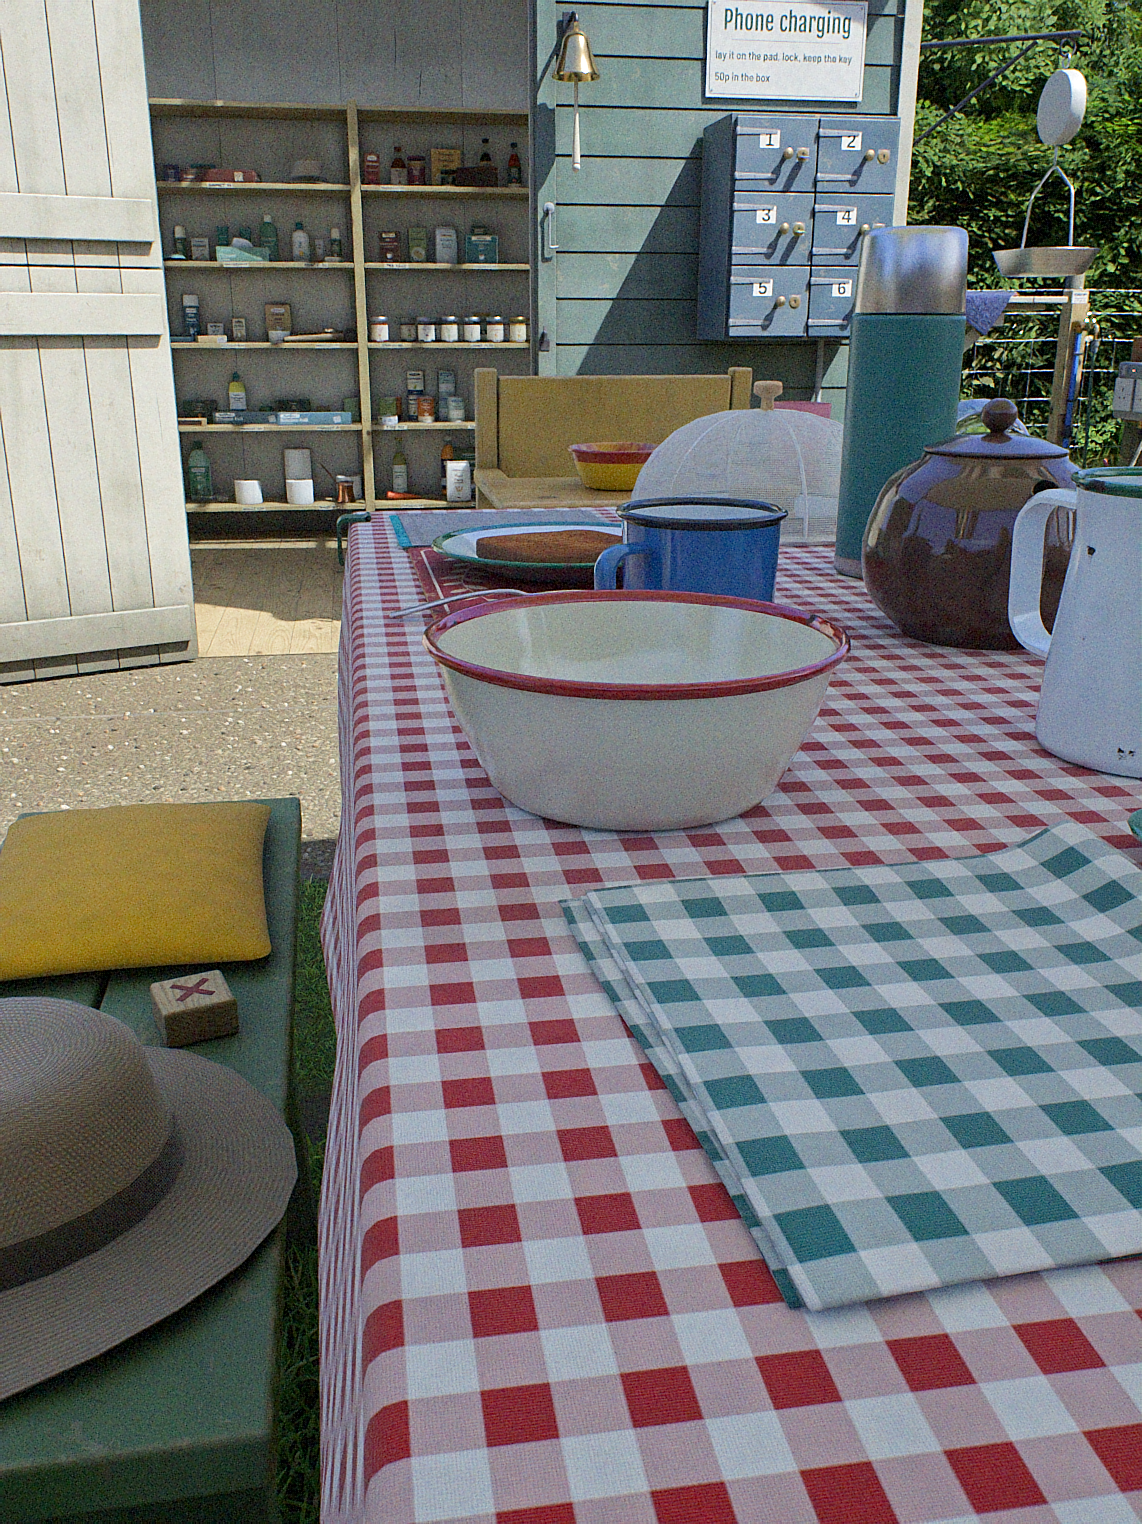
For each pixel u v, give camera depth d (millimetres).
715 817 477
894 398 905
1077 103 3383
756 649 558
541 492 1473
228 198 5573
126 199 3260
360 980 377
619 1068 327
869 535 767
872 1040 332
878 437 918
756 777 472
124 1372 612
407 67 5524
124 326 3338
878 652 743
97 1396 598
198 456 5802
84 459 3397
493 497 1474
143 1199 692
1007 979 363
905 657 732
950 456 735
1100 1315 246
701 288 3610
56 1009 740
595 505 1403
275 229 5578
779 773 487
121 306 3322
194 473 5818
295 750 2946
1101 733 536
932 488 726
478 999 360
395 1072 325
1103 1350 238
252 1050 883
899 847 466
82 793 2662
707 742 447
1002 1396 227
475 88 5592
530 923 406
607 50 3422
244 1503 767
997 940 386
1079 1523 203
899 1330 242
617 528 1043
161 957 972
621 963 372
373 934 399
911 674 697
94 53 3154
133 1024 916
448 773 542
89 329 3298
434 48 5518
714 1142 293
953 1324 244
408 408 5889
